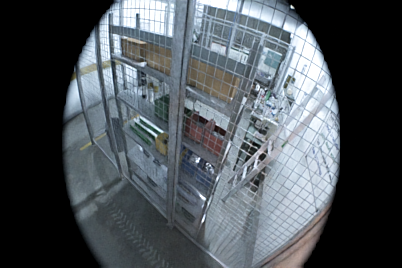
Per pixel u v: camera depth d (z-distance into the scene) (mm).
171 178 1188
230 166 2795
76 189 1682
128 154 1550
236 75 626
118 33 915
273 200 1593
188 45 635
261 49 771
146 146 1359
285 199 1287
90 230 1410
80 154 2111
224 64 634
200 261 1535
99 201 1701
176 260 1488
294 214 1014
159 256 1474
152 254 1469
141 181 1767
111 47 1027
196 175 1185
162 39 750
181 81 742
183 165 1226
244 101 875
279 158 1981
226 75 725
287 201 1228
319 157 926
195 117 1131
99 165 2086
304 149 1262
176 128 900
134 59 1015
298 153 1376
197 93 729
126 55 1056
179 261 1488
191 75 823
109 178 1984
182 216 1529
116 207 1722
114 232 1506
